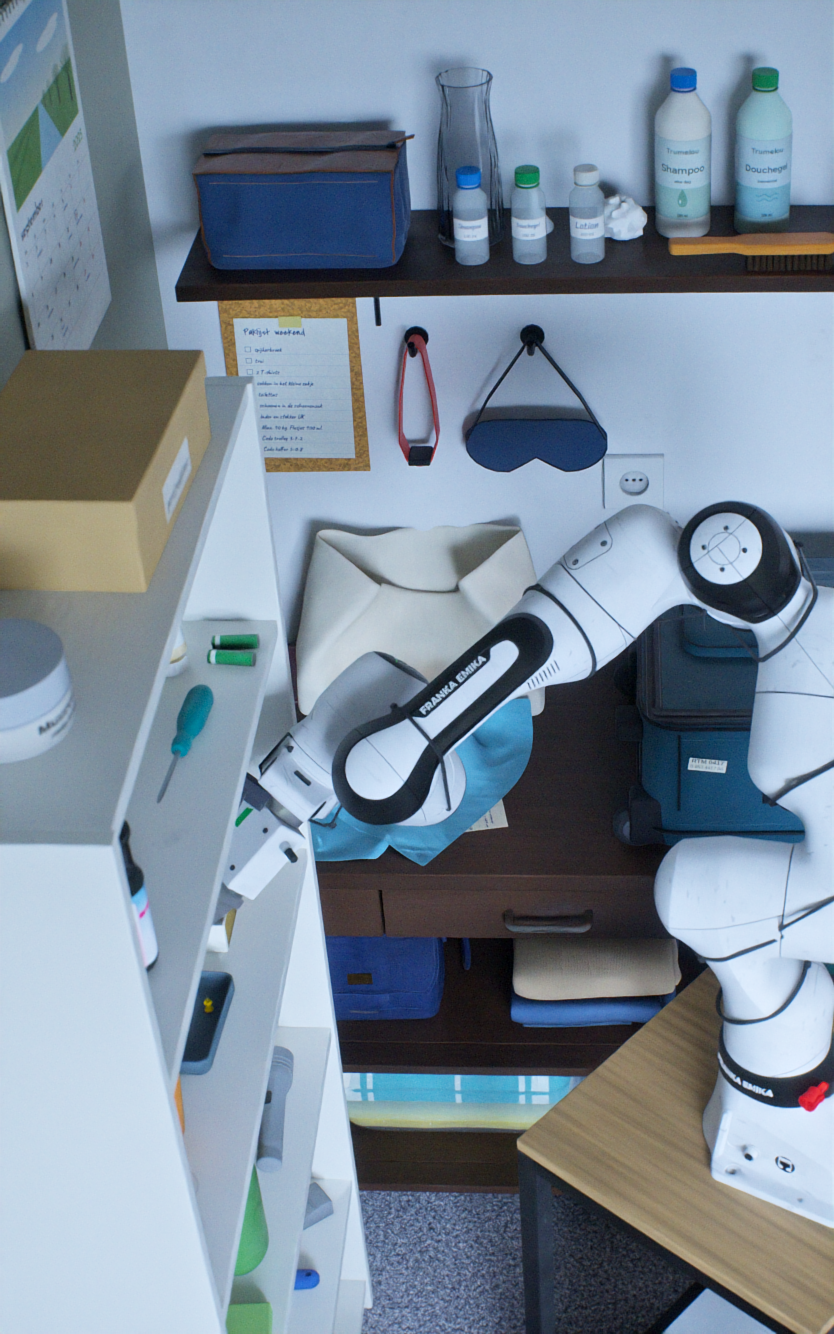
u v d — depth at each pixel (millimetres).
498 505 2722
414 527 2753
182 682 2005
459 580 2769
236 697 1980
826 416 2600
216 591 2067
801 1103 1962
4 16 1846
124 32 2349
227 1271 1807
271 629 2070
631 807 2429
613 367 2581
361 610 2668
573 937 2528
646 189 2428
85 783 1445
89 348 2219
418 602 2773
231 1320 2088
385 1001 2742
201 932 1715
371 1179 2867
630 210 2339
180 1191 1619
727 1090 2018
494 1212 2940
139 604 1625
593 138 2392
